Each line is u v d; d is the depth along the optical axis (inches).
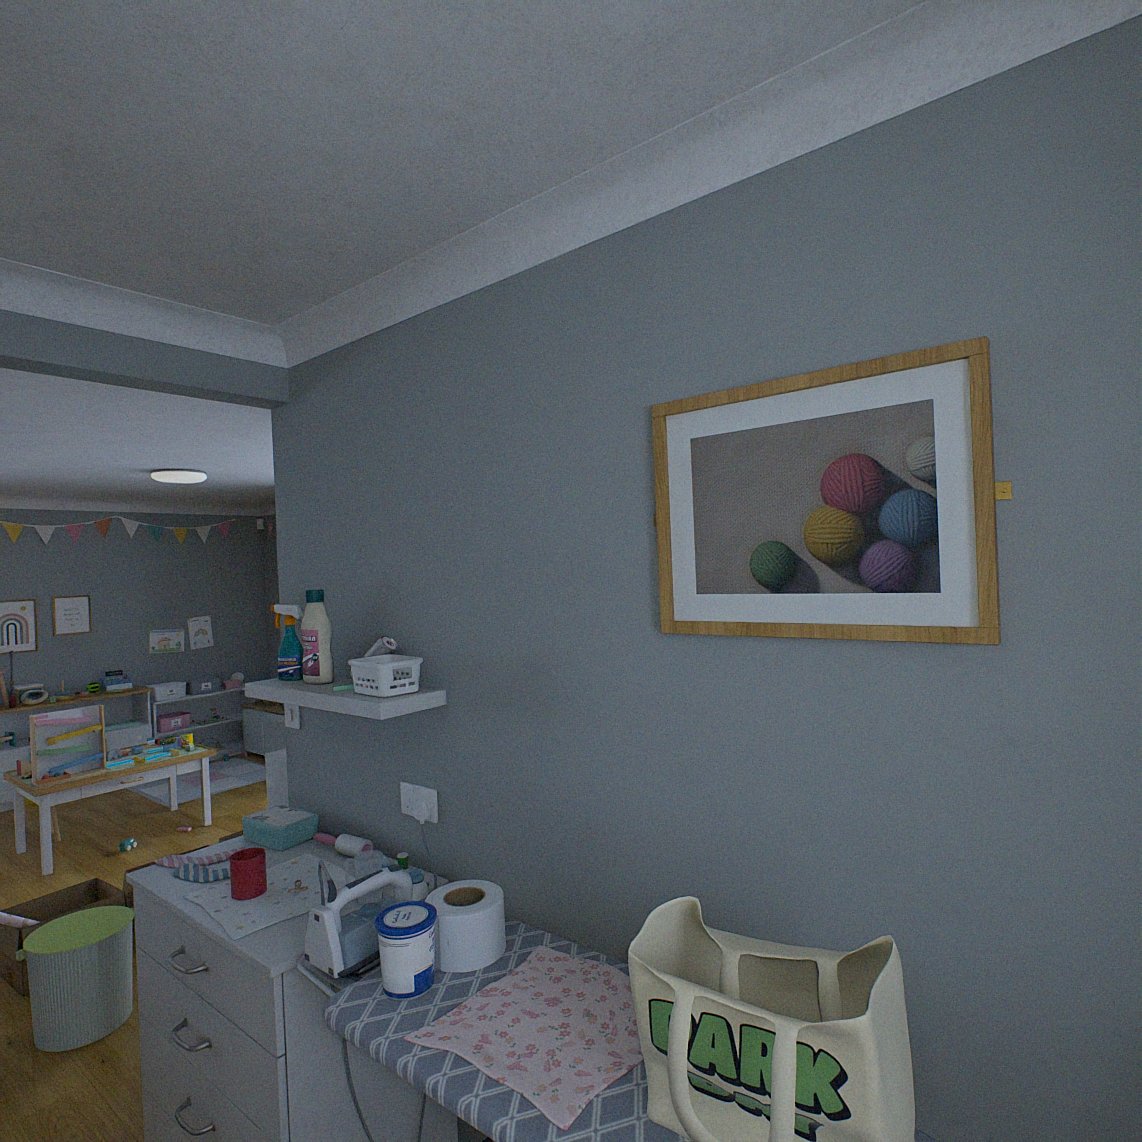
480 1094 38.98
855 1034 29.48
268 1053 56.19
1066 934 37.95
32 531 223.47
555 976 49.75
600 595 57.28
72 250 61.47
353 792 80.52
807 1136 32.58
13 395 105.94
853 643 44.64
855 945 45.08
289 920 62.18
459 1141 70.39
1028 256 38.19
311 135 47.01
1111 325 36.02
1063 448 37.44
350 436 78.94
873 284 43.28
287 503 87.97
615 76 42.64
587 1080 39.47
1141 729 35.71
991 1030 40.34
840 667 45.19
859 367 42.99
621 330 55.25
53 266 64.35
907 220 41.96
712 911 51.57
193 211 55.93
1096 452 36.55
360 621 78.71
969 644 40.50
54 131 45.43
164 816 193.31
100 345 71.10
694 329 51.18
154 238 60.00
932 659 41.76
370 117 45.44
